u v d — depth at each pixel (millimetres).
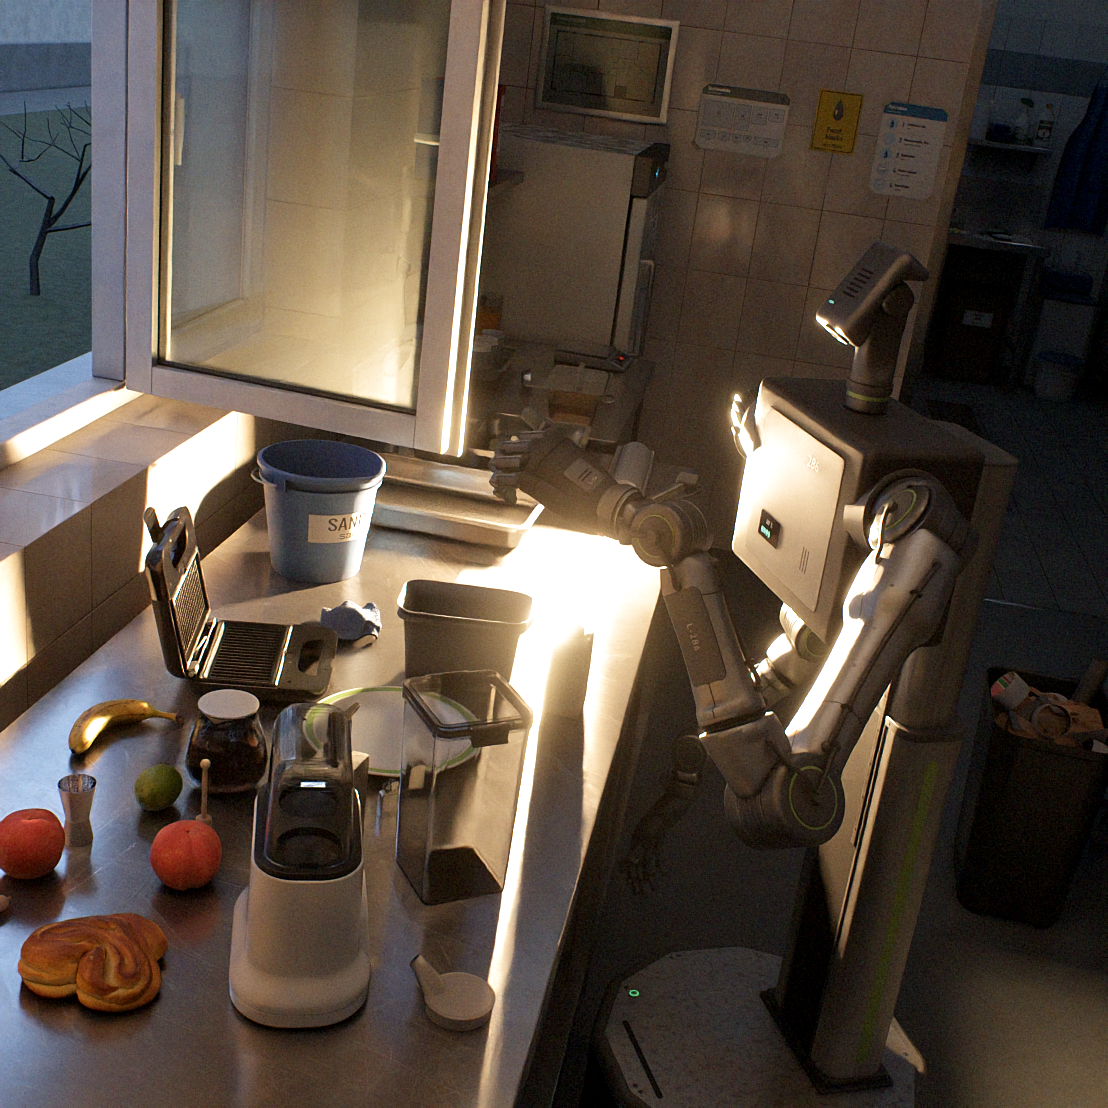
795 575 2032
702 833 3542
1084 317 8573
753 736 1541
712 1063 2392
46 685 2315
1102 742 3253
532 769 2061
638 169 4294
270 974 1484
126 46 2628
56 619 2310
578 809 1975
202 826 1699
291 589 2549
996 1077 2831
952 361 8664
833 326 1940
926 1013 2991
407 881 1769
